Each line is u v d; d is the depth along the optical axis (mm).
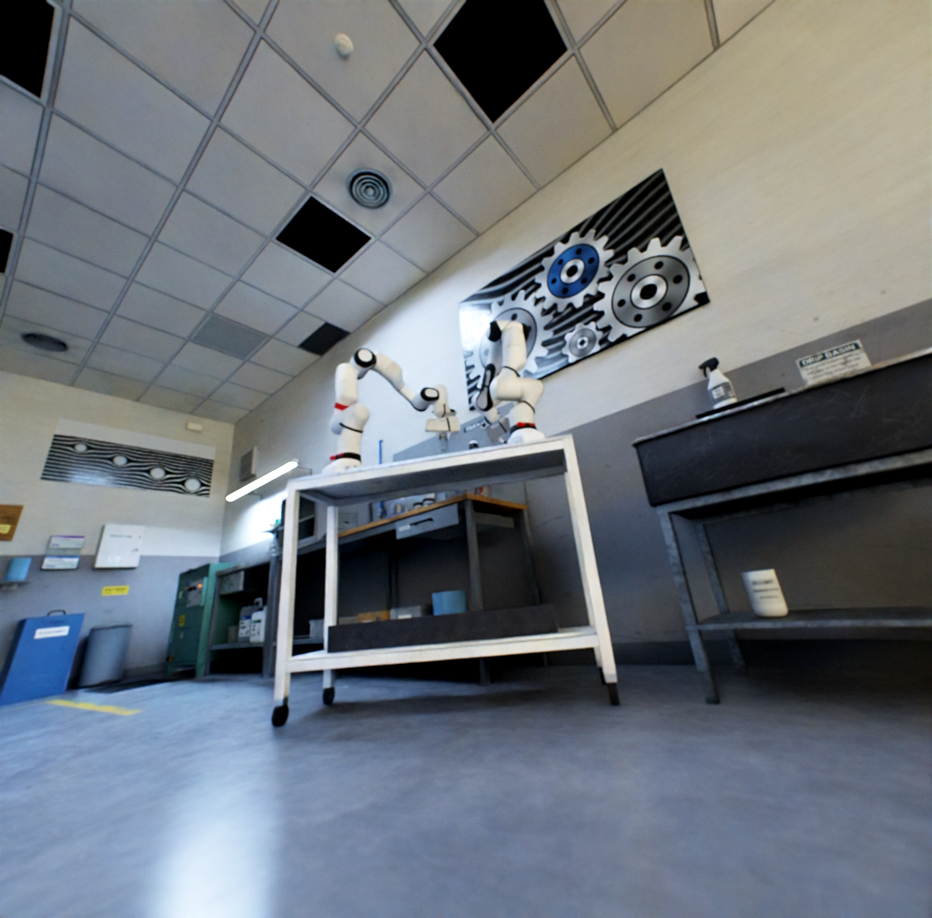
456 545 2991
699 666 1311
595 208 2829
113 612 4731
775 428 1294
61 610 4188
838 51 2099
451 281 3673
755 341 2033
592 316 2629
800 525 1777
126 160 2765
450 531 2540
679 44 2457
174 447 5624
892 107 1910
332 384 4649
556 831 664
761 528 1860
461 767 962
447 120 2688
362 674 2771
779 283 2022
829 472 1210
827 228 1949
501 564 2711
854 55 2052
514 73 2486
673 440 1483
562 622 2363
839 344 1825
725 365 2097
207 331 4335
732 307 2134
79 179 2861
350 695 2033
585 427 2532
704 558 1797
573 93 2616
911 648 1522
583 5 2256
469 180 3077
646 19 2339
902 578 1568
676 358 2264
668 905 503
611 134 2869
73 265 3475
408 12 2212
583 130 2824
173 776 1151
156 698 2744
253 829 789
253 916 564
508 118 2710
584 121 2772
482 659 1978
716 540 1962
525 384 1962
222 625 4127
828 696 1271
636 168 2686
